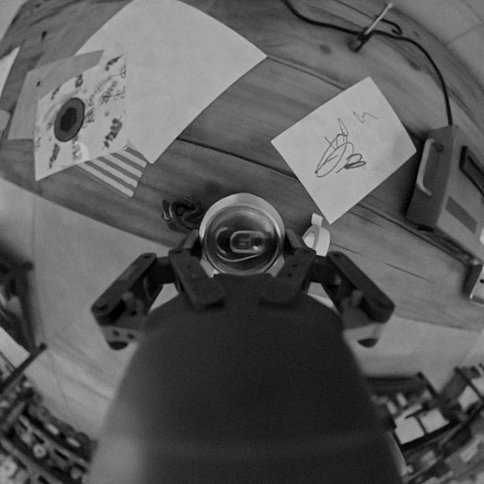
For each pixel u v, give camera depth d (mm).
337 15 214
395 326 1353
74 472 1152
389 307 76
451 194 209
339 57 238
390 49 225
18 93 221
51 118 247
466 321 360
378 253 310
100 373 1486
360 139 268
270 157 278
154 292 119
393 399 1311
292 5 212
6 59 170
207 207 294
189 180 285
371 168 277
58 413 1905
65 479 986
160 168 280
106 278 1249
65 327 1369
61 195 285
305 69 246
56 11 162
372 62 236
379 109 256
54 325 1373
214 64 243
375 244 307
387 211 294
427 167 250
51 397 1760
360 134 266
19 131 245
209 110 262
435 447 606
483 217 215
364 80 245
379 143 268
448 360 1536
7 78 197
